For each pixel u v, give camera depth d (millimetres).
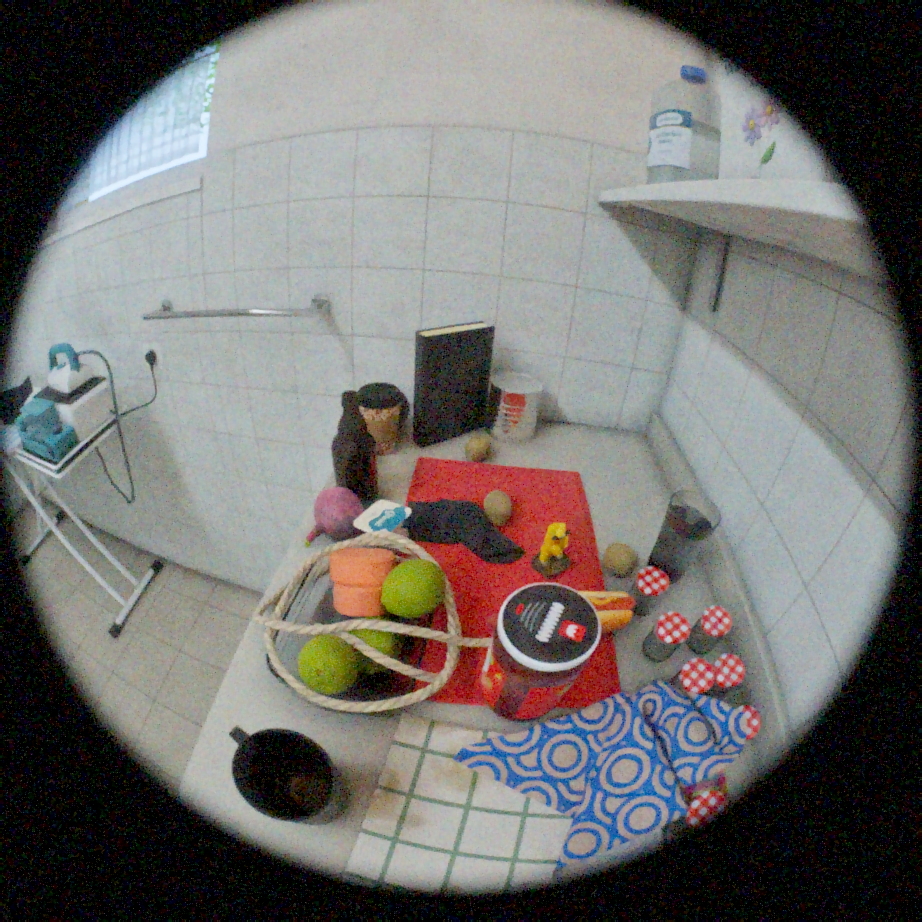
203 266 797
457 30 500
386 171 674
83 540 1396
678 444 746
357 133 633
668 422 807
